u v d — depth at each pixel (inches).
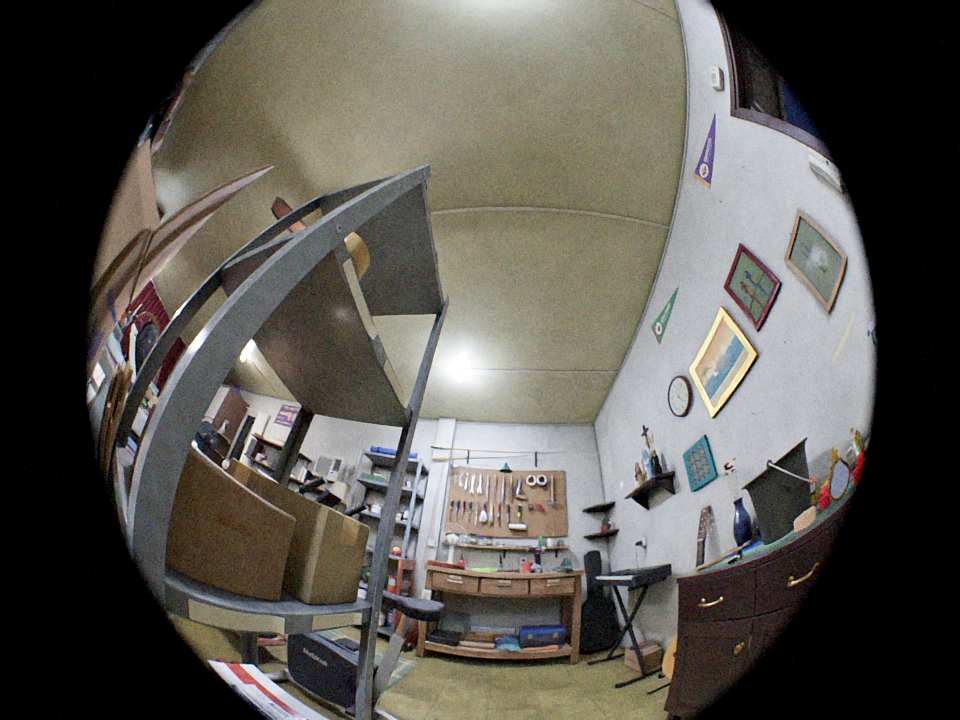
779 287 17.75
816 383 9.83
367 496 100.46
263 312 5.54
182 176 31.32
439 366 98.64
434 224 60.12
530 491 99.57
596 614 53.83
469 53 29.48
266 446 115.40
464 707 18.39
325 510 9.05
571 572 60.11
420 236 22.53
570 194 51.23
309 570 6.90
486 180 51.41
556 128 40.68
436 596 69.39
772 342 20.85
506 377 99.64
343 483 93.42
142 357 37.45
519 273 68.24
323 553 7.97
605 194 49.45
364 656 7.31
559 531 86.12
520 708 17.75
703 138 26.48
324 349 13.56
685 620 13.93
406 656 40.60
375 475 97.77
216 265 65.93
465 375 101.00
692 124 27.77
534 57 29.02
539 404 110.82
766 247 19.40
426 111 39.87
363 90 34.29
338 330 12.34
